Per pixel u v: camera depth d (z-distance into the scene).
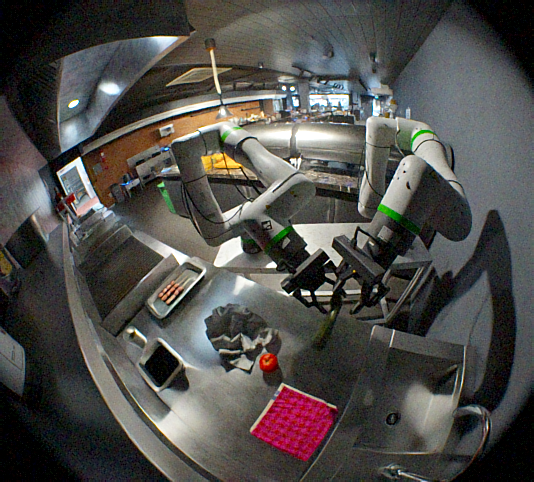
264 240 0.479
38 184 0.929
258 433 0.339
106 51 0.531
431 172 0.244
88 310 0.618
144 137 5.345
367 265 0.292
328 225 1.102
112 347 0.484
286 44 1.730
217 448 0.300
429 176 0.244
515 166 0.213
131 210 4.120
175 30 0.392
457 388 0.261
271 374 0.500
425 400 0.376
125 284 0.893
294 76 4.761
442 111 0.925
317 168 1.744
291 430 0.340
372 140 0.589
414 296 1.337
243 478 0.179
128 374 0.405
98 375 0.075
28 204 0.513
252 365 0.531
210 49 1.305
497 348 0.194
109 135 3.509
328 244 0.978
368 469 0.173
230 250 1.055
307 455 0.267
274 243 0.466
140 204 4.291
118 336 0.623
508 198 0.289
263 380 0.486
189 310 0.728
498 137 0.287
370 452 0.223
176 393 0.450
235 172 1.966
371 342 0.516
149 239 1.237
